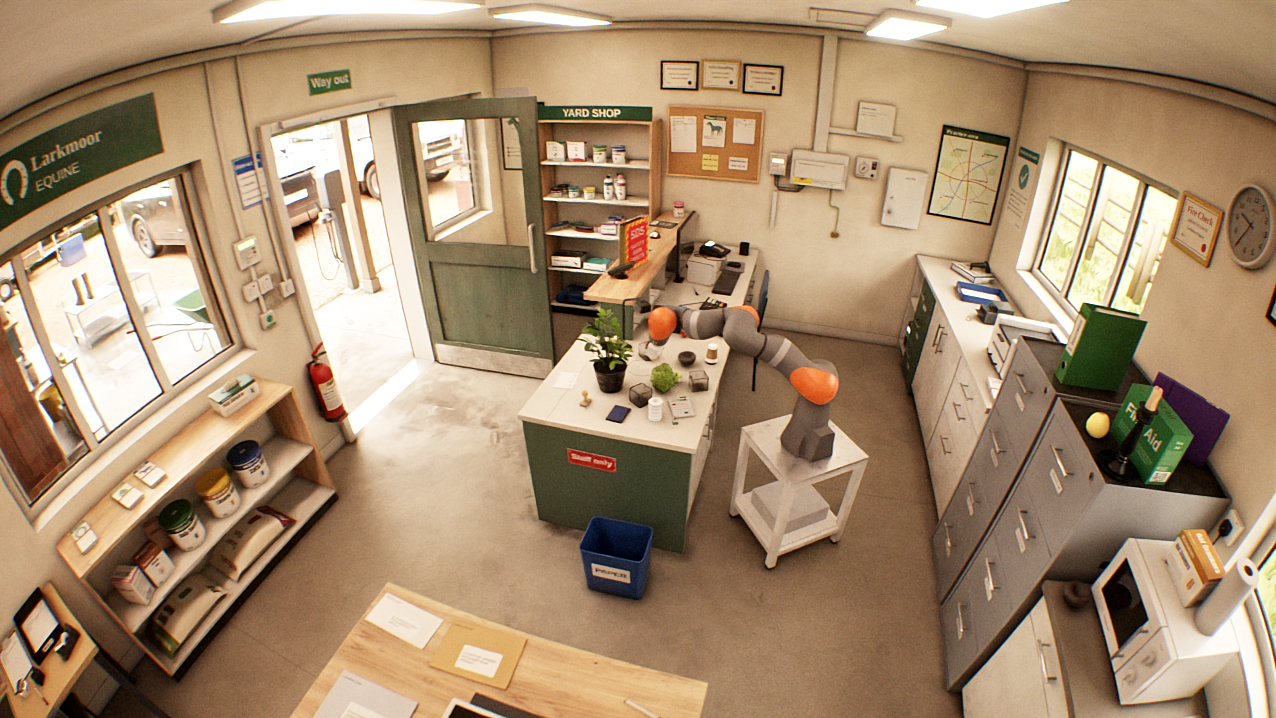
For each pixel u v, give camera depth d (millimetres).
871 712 1905
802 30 3410
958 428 2671
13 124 908
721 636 2274
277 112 2359
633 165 4121
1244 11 360
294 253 2672
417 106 3122
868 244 4173
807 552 2682
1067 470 1467
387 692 1170
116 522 1579
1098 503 1268
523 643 1336
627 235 3175
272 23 1667
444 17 2664
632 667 1290
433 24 2985
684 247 3600
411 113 3157
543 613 2371
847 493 2530
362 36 2717
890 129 3583
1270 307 968
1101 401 1584
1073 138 2474
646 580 2528
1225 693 792
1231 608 792
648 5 2658
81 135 1315
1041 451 1676
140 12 772
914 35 2545
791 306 4667
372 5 1563
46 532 1341
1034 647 1414
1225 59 720
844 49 3439
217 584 2195
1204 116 1251
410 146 3288
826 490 3073
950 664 1999
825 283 4462
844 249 4258
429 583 2478
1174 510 1187
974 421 2452
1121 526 1279
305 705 1103
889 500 2982
